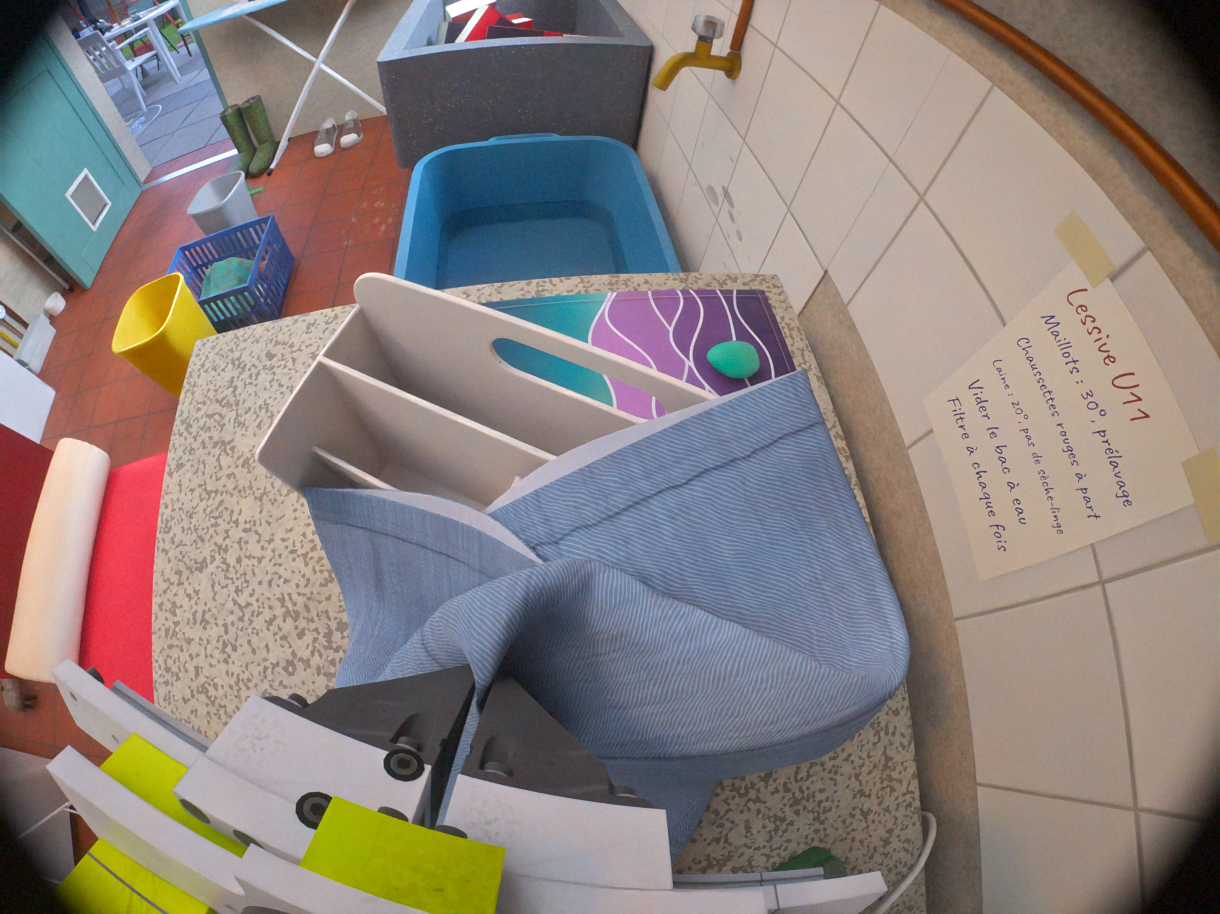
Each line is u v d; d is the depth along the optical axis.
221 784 0.051
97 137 1.235
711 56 0.479
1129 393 0.151
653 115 0.852
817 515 0.171
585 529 0.174
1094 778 0.148
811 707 0.137
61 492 0.575
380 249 1.556
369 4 1.372
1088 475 0.183
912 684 0.352
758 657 0.140
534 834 0.068
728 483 0.173
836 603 0.165
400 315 0.208
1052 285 0.191
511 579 0.145
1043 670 0.208
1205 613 0.104
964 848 0.241
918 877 0.219
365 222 1.613
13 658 0.408
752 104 0.488
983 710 0.258
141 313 0.968
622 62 0.767
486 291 0.384
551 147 0.852
